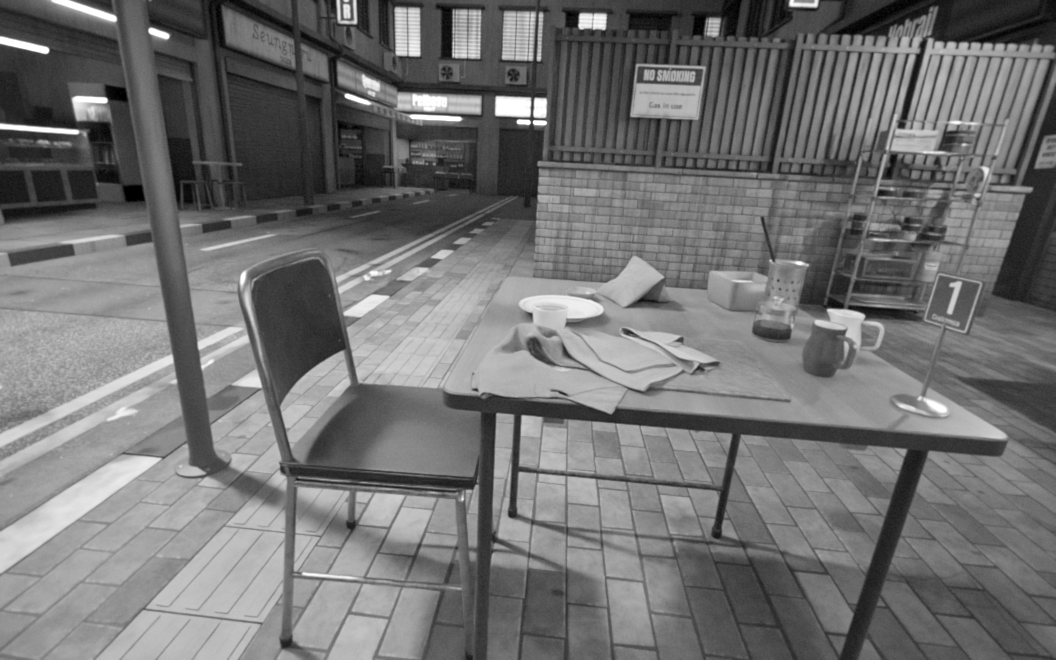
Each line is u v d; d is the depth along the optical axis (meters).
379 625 1.209
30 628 1.155
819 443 2.162
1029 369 3.219
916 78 4.070
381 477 1.000
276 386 0.996
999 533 1.651
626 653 1.171
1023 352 3.552
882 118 4.204
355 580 1.085
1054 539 1.637
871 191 4.280
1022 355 3.486
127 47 1.354
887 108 4.179
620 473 1.870
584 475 1.537
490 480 0.811
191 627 1.180
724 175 4.323
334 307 1.279
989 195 4.210
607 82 4.304
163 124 1.453
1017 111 4.106
